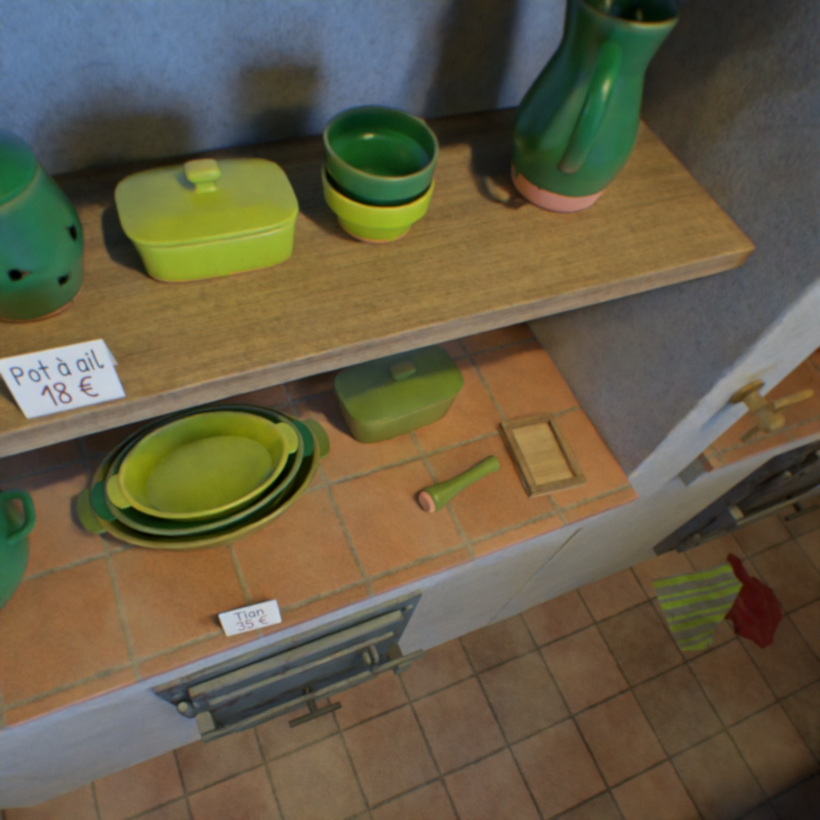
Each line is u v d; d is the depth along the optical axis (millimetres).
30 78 484
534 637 1764
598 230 595
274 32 523
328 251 543
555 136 527
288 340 493
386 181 477
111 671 729
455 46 595
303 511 848
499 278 550
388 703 1641
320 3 517
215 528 753
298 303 512
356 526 846
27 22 452
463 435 932
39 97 498
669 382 785
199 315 495
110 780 1491
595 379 928
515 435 935
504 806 1555
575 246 581
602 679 1729
